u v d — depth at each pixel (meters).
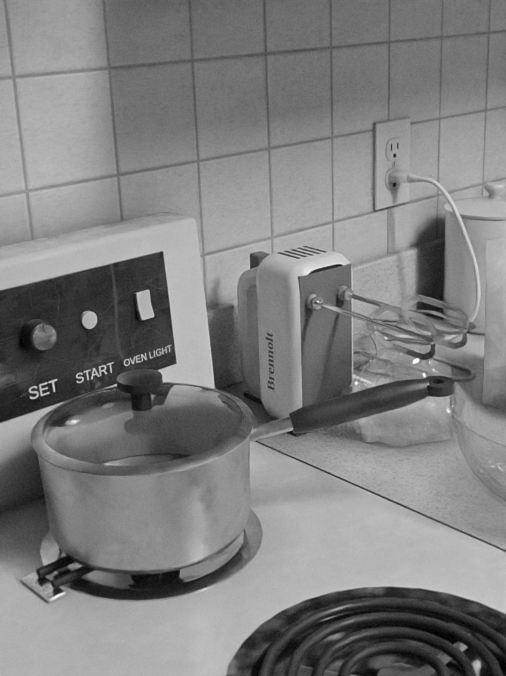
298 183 1.207
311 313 1.007
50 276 0.913
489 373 1.091
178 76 1.051
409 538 0.847
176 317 1.019
